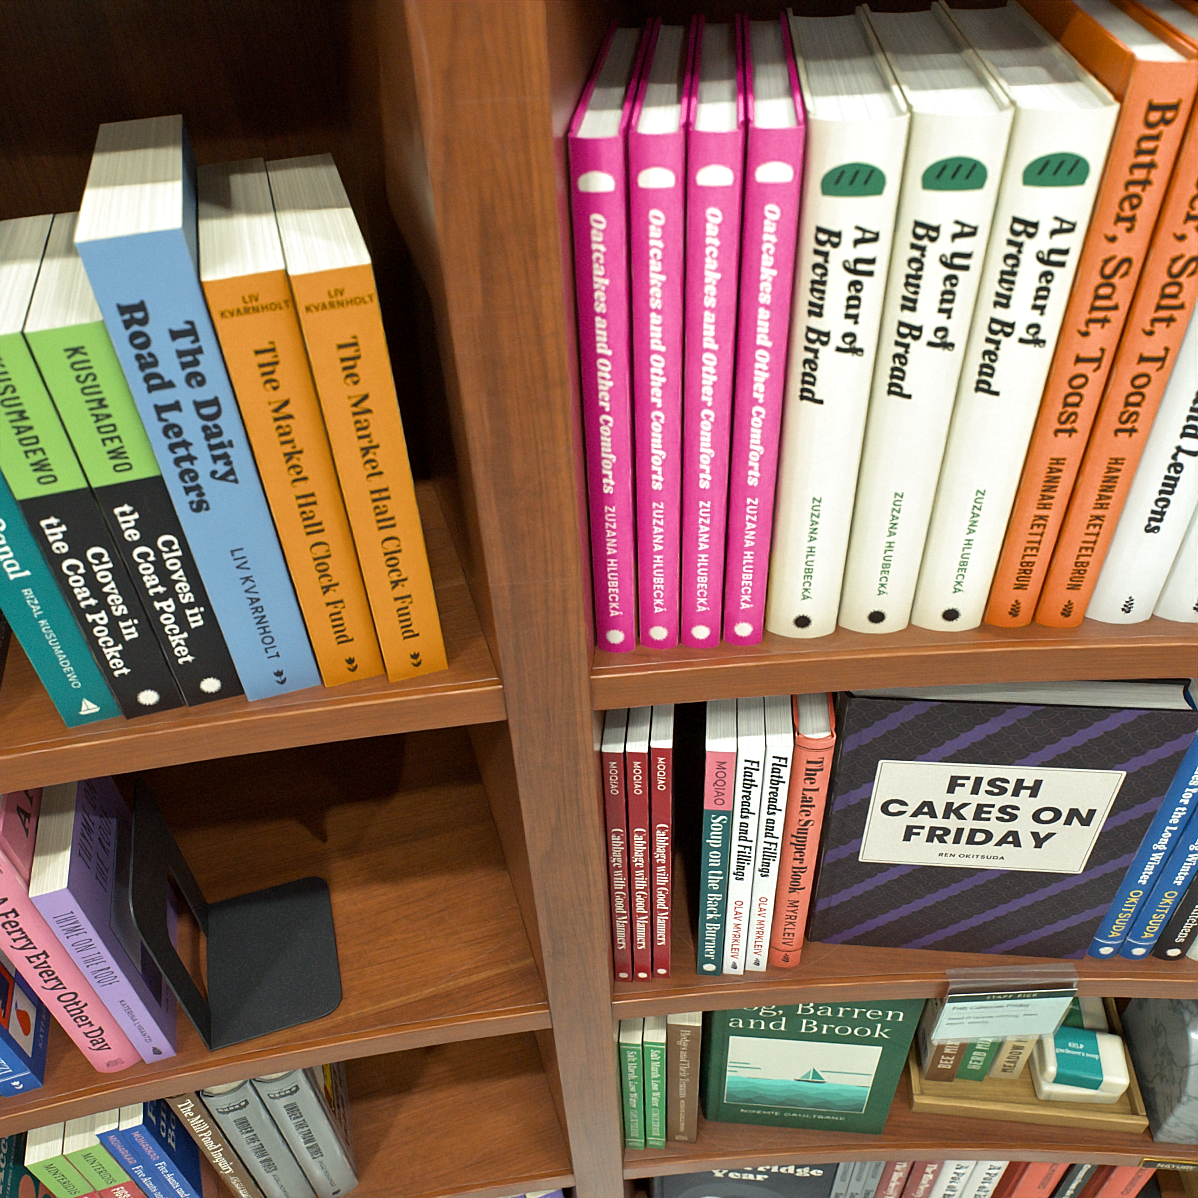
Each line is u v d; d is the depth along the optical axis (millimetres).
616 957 703
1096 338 417
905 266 400
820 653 511
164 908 663
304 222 413
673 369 418
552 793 553
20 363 380
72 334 378
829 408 435
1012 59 426
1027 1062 947
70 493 417
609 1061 758
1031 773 603
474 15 312
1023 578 500
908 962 727
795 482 462
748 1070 857
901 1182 991
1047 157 370
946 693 581
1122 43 372
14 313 385
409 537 458
